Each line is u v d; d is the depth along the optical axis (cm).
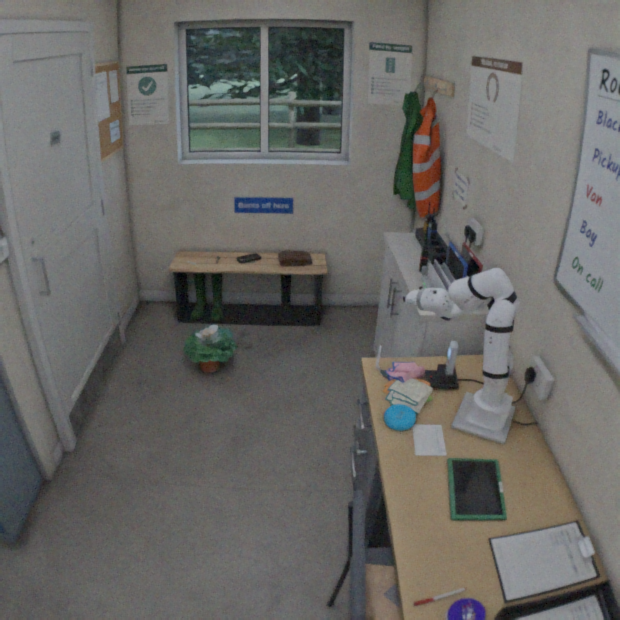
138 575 165.5
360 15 290.4
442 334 195.3
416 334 202.4
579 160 126.8
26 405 194.2
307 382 291.8
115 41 295.5
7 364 180.7
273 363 309.7
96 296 279.0
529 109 161.7
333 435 249.2
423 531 114.3
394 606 114.0
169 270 336.2
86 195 260.9
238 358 314.5
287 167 335.1
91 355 268.6
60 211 228.0
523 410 156.6
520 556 100.3
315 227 352.3
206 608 153.3
